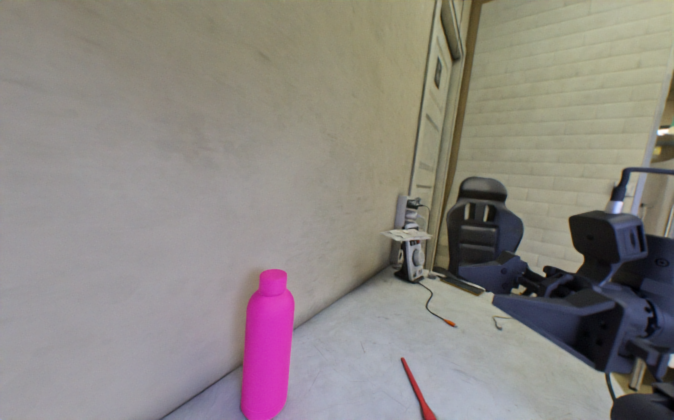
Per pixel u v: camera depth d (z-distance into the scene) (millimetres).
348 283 735
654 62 1240
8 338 204
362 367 443
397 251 1015
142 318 286
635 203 1293
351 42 558
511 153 1619
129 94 246
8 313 202
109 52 229
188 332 335
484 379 444
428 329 585
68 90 211
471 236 1405
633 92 1286
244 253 395
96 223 239
